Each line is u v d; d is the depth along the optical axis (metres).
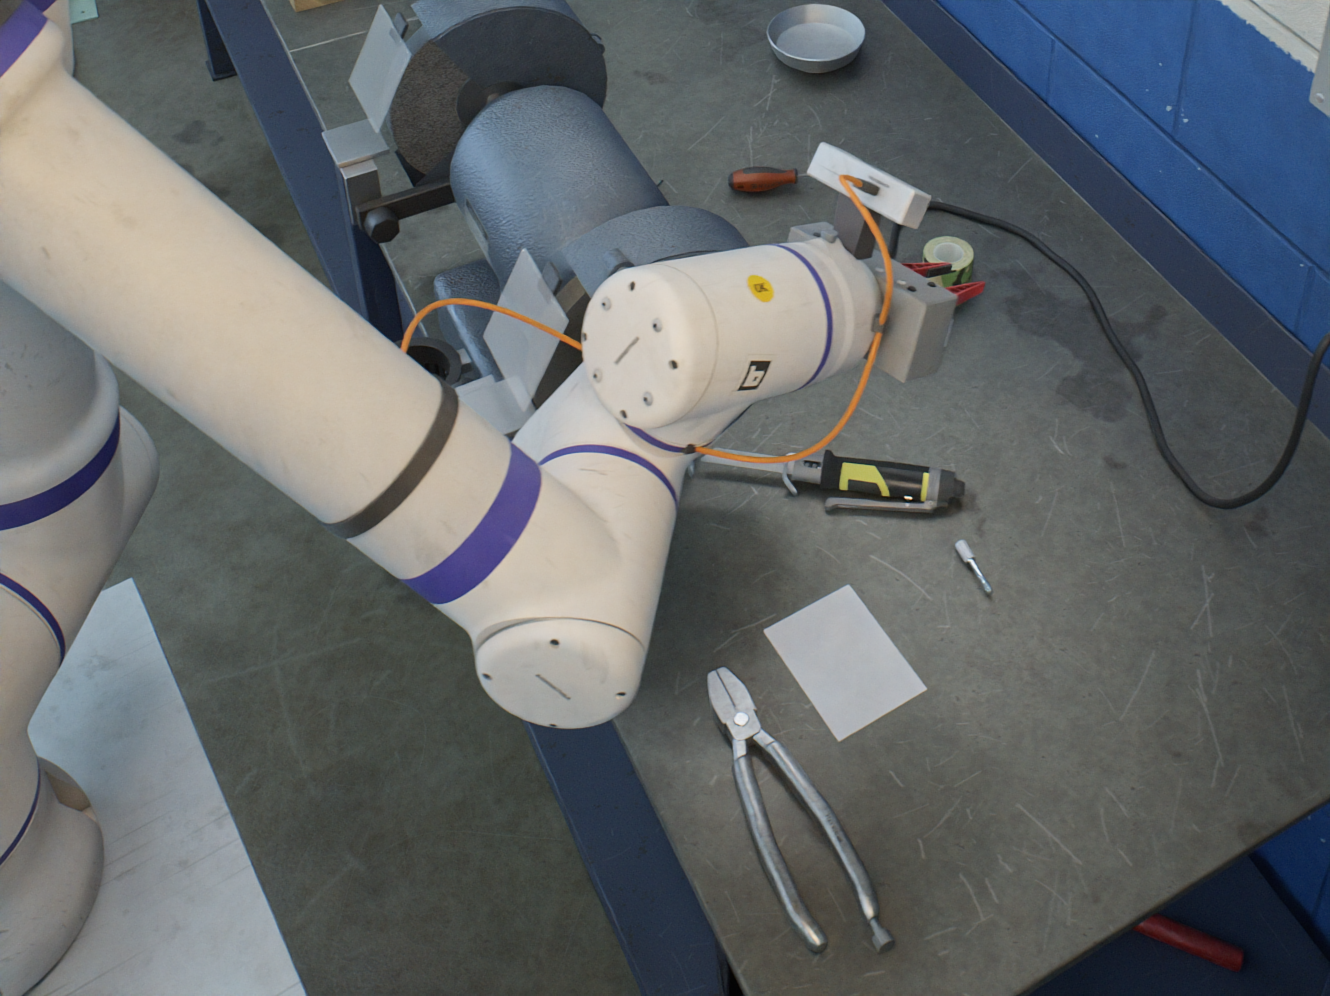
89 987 1.177
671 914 1.768
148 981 1.182
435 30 1.522
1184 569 1.422
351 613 2.347
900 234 1.764
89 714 1.351
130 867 1.249
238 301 0.880
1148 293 1.703
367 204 1.545
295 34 2.024
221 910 1.225
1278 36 1.478
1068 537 1.445
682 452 1.094
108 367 1.231
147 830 1.273
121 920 1.217
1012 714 1.302
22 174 0.824
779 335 1.069
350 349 0.921
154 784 1.304
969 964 1.143
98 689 1.370
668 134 1.890
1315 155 1.475
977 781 1.254
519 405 1.298
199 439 2.596
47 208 0.830
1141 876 1.198
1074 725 1.296
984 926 1.165
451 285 1.567
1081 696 1.317
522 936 1.987
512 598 0.964
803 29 2.052
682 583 1.391
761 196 1.807
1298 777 1.267
